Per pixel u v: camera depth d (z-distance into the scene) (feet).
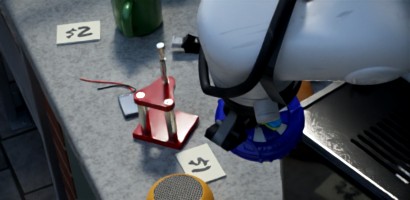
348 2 2.416
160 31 5.372
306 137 4.058
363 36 2.399
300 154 4.100
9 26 6.527
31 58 5.334
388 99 4.173
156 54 5.240
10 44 6.843
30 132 8.833
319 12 2.441
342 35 2.408
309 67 2.454
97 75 5.160
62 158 6.398
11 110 8.864
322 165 4.008
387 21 2.405
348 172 3.915
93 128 4.885
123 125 4.884
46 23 5.499
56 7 5.593
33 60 5.306
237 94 2.549
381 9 2.409
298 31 2.432
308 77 2.502
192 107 4.935
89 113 4.963
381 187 3.836
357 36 2.401
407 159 3.927
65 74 5.185
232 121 3.051
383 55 2.410
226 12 2.439
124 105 4.949
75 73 5.184
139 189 4.579
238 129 3.213
